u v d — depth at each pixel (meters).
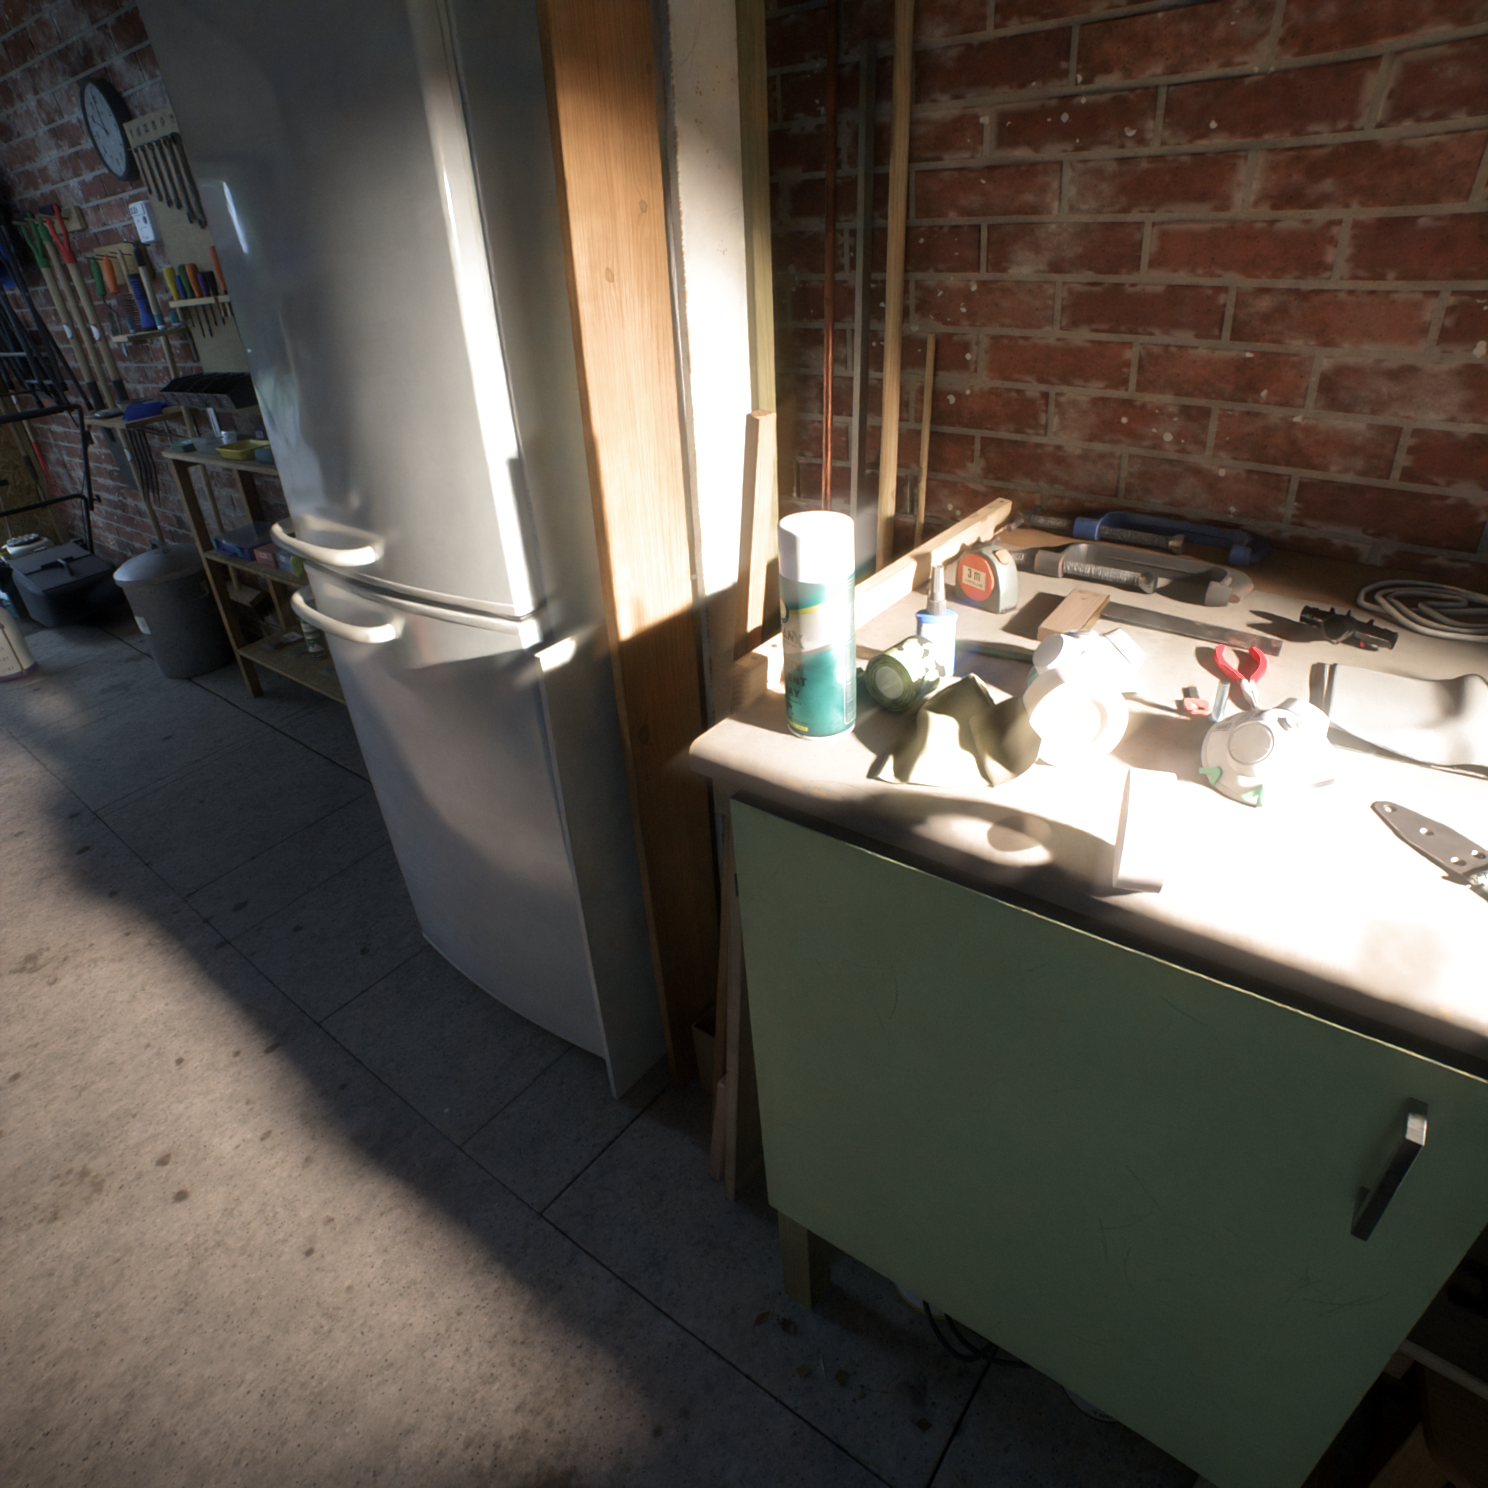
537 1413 1.127
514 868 1.445
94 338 3.240
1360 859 0.596
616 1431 1.104
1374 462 1.023
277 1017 1.782
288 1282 1.294
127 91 2.334
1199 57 0.947
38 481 4.455
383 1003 1.809
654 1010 1.584
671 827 1.328
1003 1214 0.812
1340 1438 1.043
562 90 0.808
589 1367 1.177
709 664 1.289
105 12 2.222
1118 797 0.682
